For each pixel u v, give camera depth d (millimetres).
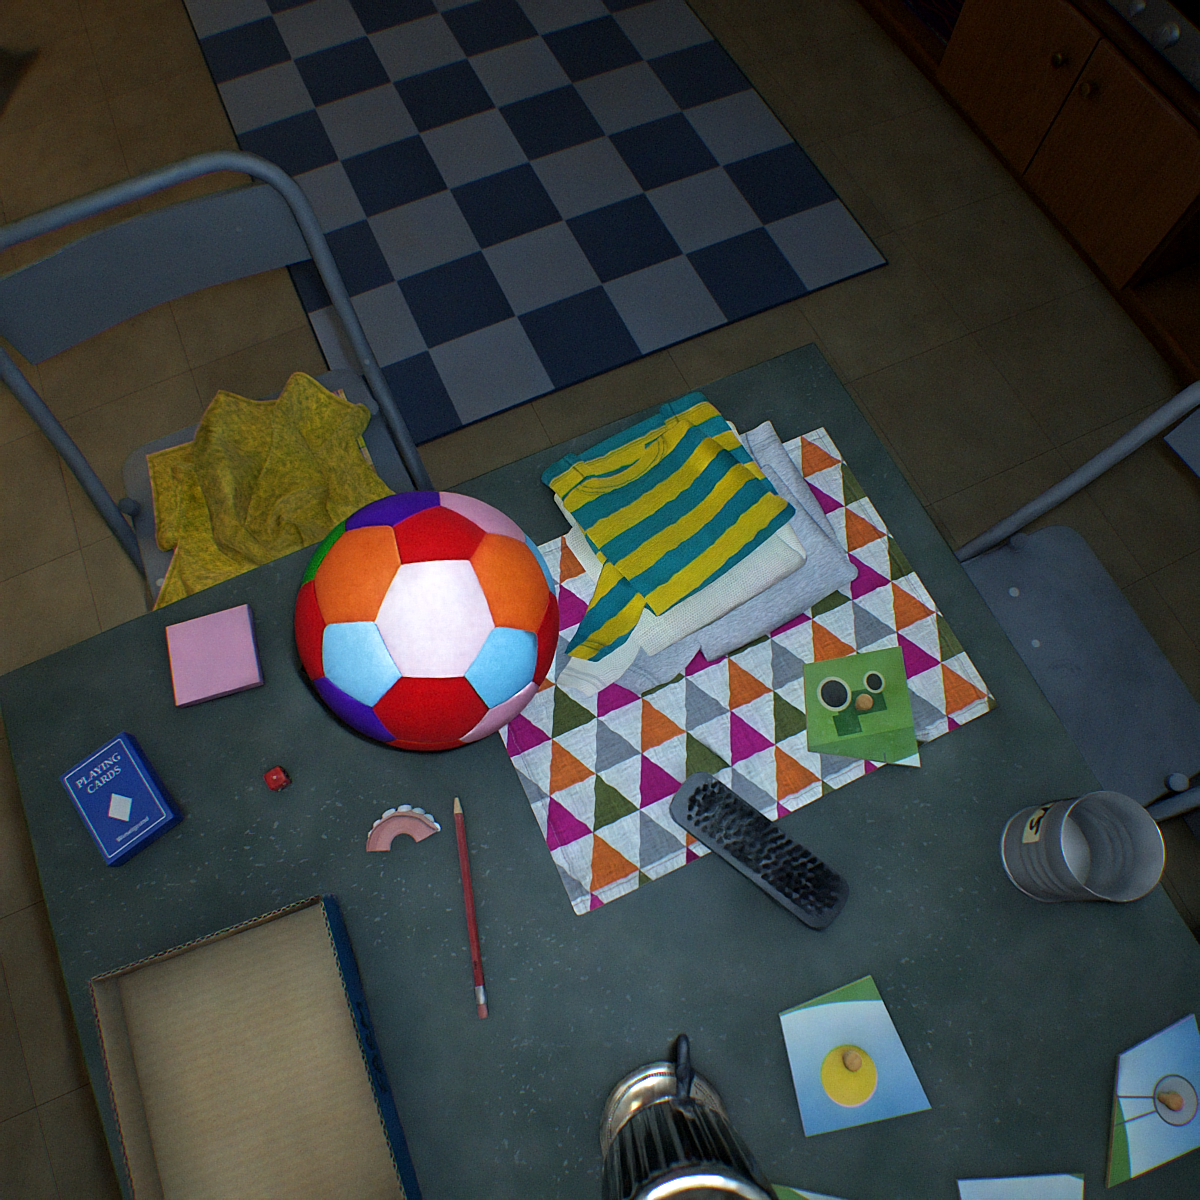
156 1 2086
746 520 731
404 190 1834
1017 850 648
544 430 1627
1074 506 1571
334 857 674
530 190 1832
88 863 671
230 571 1014
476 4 2055
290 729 710
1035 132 1686
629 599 725
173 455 1087
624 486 773
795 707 716
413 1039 628
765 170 1854
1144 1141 595
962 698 718
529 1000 638
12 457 1611
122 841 659
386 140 1888
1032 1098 612
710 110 1920
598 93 1939
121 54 2015
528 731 709
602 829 681
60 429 957
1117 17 1471
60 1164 1193
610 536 739
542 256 1767
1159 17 1394
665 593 713
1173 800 924
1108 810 625
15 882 1336
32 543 1547
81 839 678
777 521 735
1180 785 923
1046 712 715
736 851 639
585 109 1920
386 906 661
